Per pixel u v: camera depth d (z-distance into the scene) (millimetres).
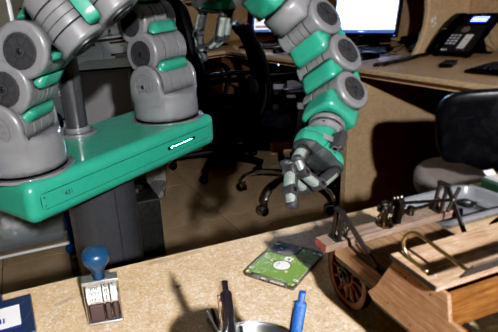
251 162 3379
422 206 514
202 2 941
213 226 2489
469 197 765
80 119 1085
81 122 1089
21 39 751
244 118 2722
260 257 655
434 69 1855
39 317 589
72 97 1063
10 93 792
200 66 2830
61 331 558
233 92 3585
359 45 2724
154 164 1041
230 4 958
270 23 832
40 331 563
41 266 2283
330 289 579
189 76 1155
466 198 765
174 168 3388
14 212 863
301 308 342
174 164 3377
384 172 2396
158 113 1113
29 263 2324
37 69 766
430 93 2309
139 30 1084
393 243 481
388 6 2495
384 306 423
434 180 1451
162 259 692
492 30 2130
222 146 3280
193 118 1137
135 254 1148
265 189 2885
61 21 737
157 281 638
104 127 1155
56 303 614
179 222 2578
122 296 613
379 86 2216
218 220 2550
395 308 410
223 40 1012
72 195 880
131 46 1116
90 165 906
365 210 770
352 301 531
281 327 376
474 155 1259
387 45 2635
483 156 1245
